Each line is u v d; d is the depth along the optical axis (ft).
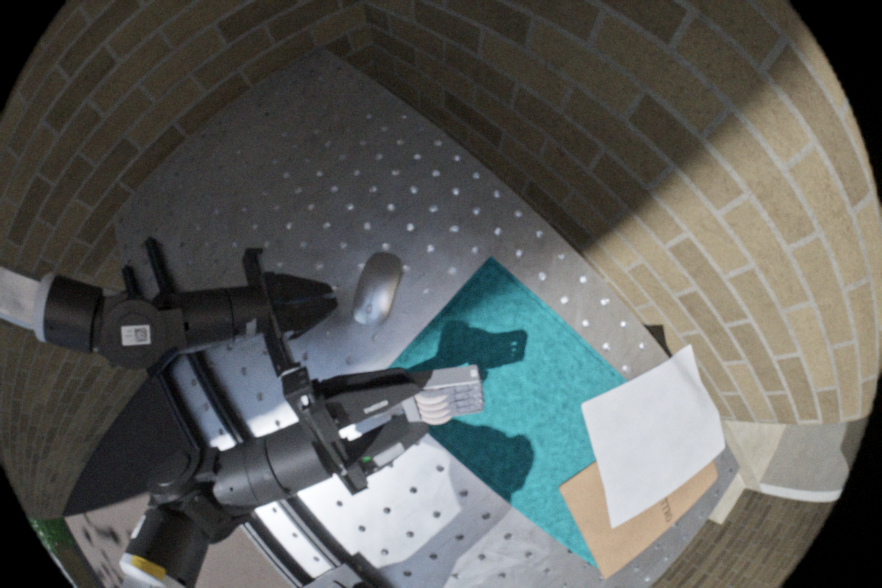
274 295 0.959
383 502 1.175
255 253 1.019
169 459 0.575
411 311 1.403
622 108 1.253
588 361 1.299
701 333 1.707
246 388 1.321
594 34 1.056
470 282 1.417
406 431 0.823
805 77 0.304
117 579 2.313
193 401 1.302
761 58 0.468
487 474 1.186
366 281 1.364
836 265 0.541
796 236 0.746
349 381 0.735
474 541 1.112
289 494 0.623
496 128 2.216
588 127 1.528
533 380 1.289
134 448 3.325
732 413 1.726
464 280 1.434
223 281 1.475
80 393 2.455
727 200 1.043
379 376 0.776
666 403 1.207
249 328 0.849
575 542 1.067
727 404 1.749
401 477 1.206
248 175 1.655
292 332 0.956
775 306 1.024
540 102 1.680
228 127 1.794
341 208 1.559
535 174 2.247
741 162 0.862
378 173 1.611
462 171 1.598
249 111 1.823
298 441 0.648
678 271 1.621
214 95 1.902
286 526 1.137
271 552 1.040
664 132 1.141
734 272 1.217
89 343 0.471
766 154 0.717
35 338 1.479
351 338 1.377
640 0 0.741
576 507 1.108
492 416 1.254
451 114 2.541
